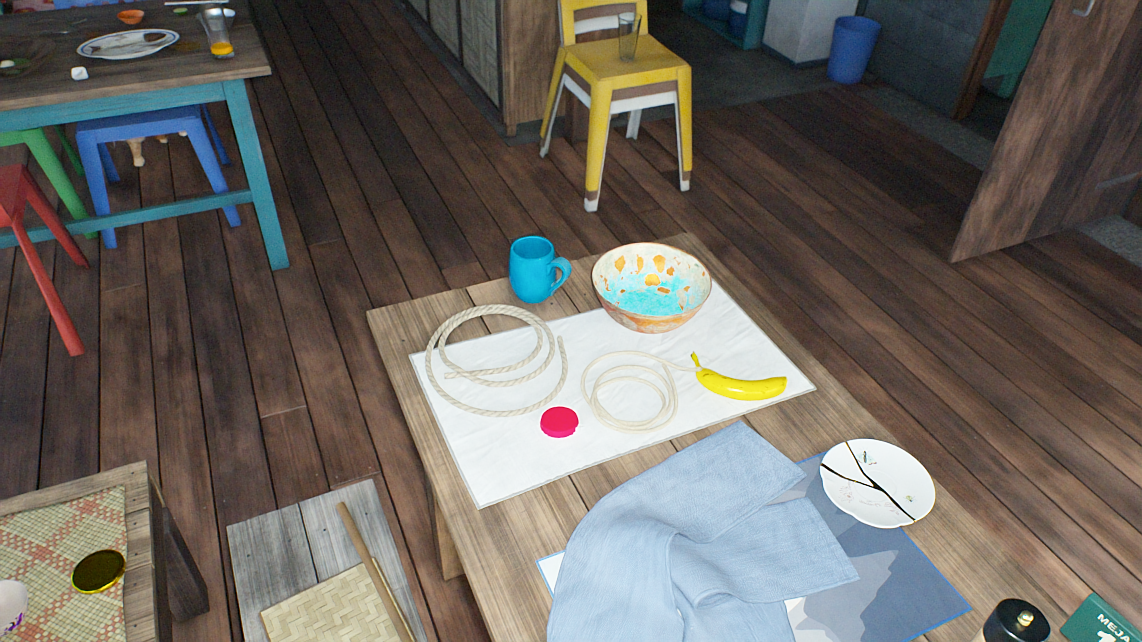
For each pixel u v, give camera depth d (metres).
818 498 1.160
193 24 2.512
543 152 3.405
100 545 1.423
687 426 1.261
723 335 1.433
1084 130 2.723
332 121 3.627
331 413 2.250
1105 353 2.551
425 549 1.921
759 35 4.421
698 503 1.143
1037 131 2.612
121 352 2.416
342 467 2.104
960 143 3.646
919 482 1.173
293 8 4.730
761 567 1.056
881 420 2.294
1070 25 2.358
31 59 2.237
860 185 3.326
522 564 1.063
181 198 3.090
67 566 1.390
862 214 3.151
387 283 2.718
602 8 3.070
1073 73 2.505
